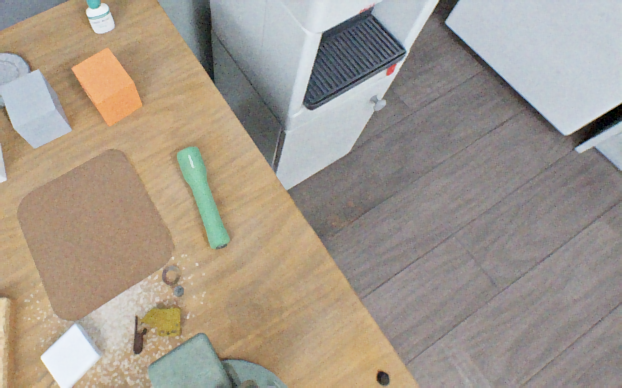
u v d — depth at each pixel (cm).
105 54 61.0
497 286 124.6
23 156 61.5
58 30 71.8
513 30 139.4
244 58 93.4
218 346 49.7
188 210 57.2
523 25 135.5
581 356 116.1
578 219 132.7
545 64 135.1
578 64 126.1
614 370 114.4
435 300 123.4
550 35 129.4
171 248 54.6
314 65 87.5
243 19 83.2
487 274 126.2
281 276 53.1
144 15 72.7
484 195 137.0
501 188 137.9
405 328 120.3
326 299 51.7
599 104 126.1
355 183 140.1
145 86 66.3
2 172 59.3
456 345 118.0
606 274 125.3
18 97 58.1
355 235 132.5
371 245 130.9
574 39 123.7
